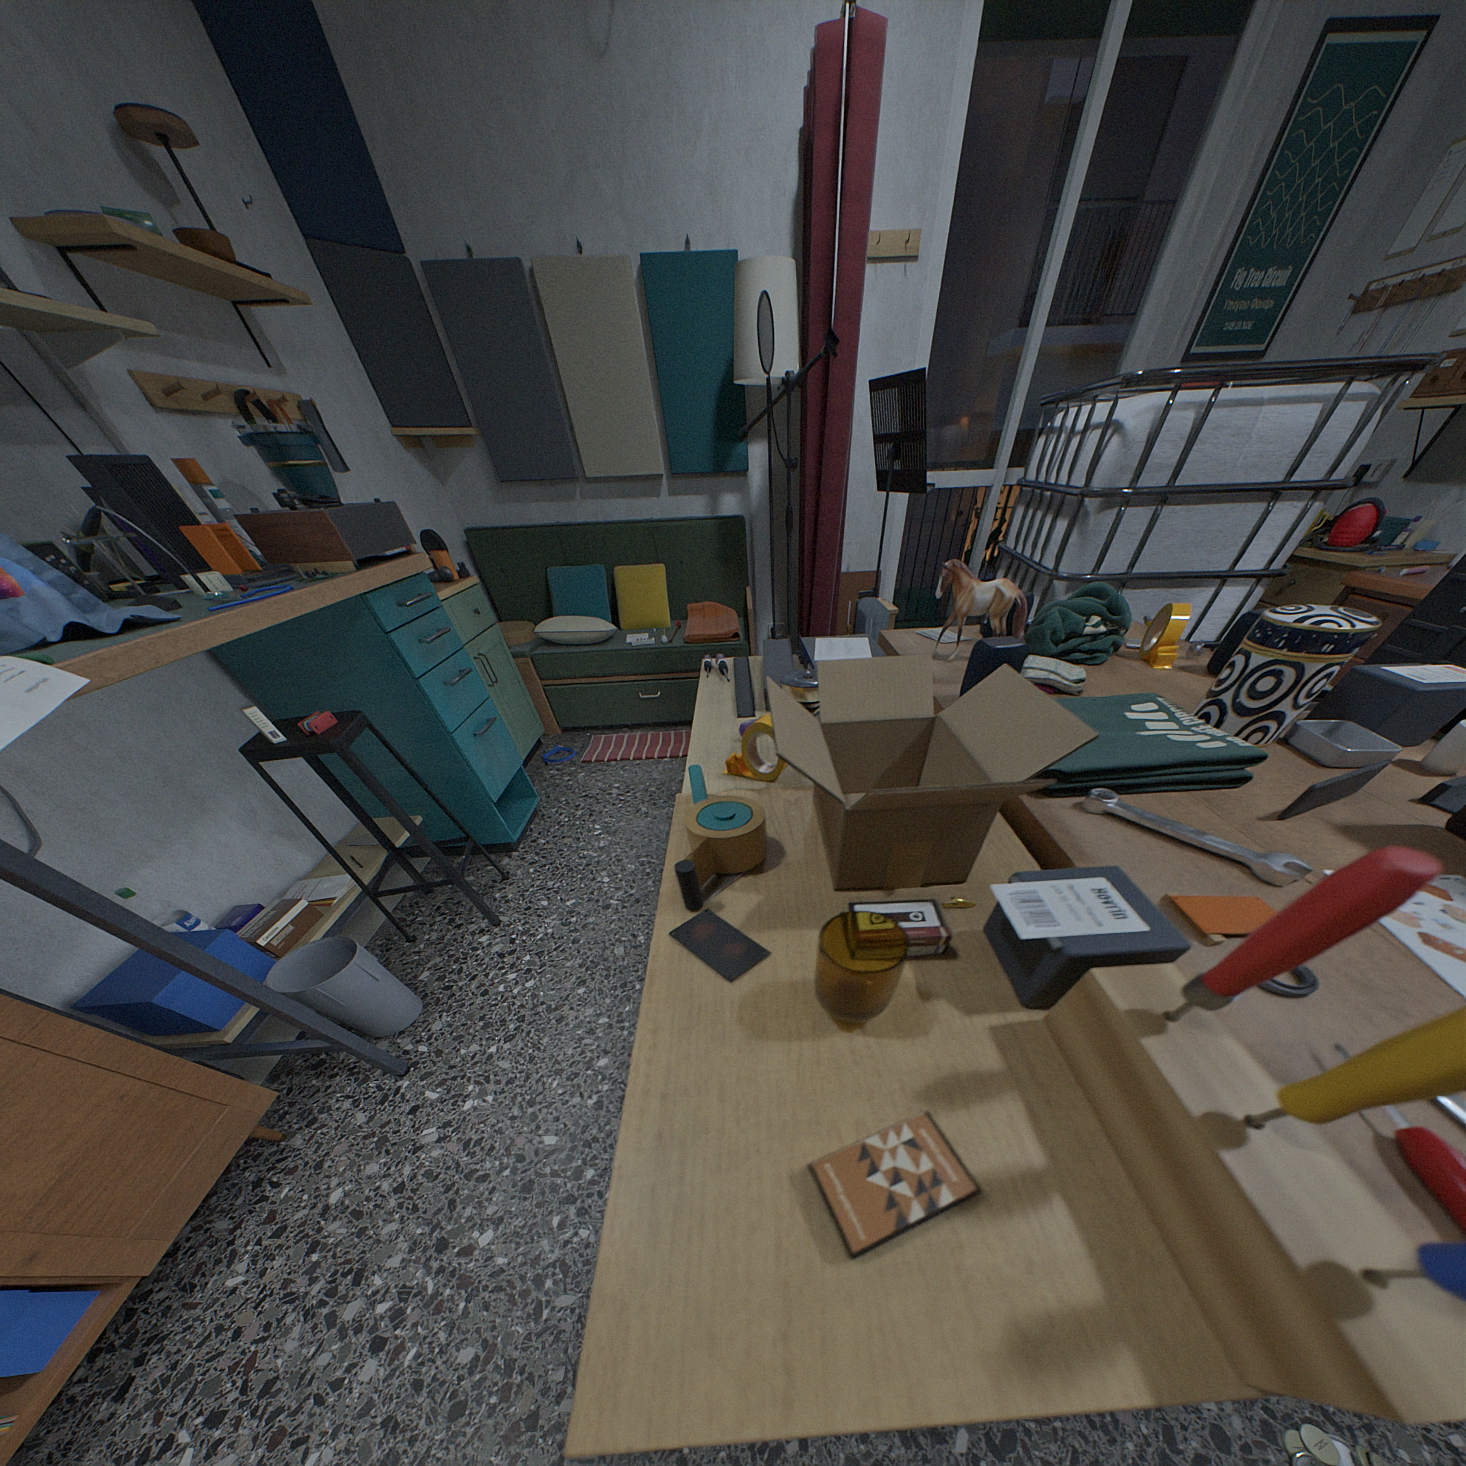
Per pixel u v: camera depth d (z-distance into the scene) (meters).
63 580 0.767
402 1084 1.208
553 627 2.343
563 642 2.423
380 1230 0.977
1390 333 1.823
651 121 1.656
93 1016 1.020
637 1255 0.265
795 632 3.004
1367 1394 0.173
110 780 1.073
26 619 0.700
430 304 1.931
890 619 2.600
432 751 1.532
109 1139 0.793
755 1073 0.341
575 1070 1.221
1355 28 1.596
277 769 1.449
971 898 0.466
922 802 0.369
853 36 1.351
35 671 0.614
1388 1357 0.174
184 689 1.225
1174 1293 0.246
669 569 2.611
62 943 0.983
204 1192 0.913
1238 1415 0.755
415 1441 0.763
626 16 1.517
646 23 1.527
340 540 1.103
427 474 2.250
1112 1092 0.294
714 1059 0.350
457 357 2.018
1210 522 1.515
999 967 0.403
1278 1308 0.203
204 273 1.209
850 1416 0.218
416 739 1.496
